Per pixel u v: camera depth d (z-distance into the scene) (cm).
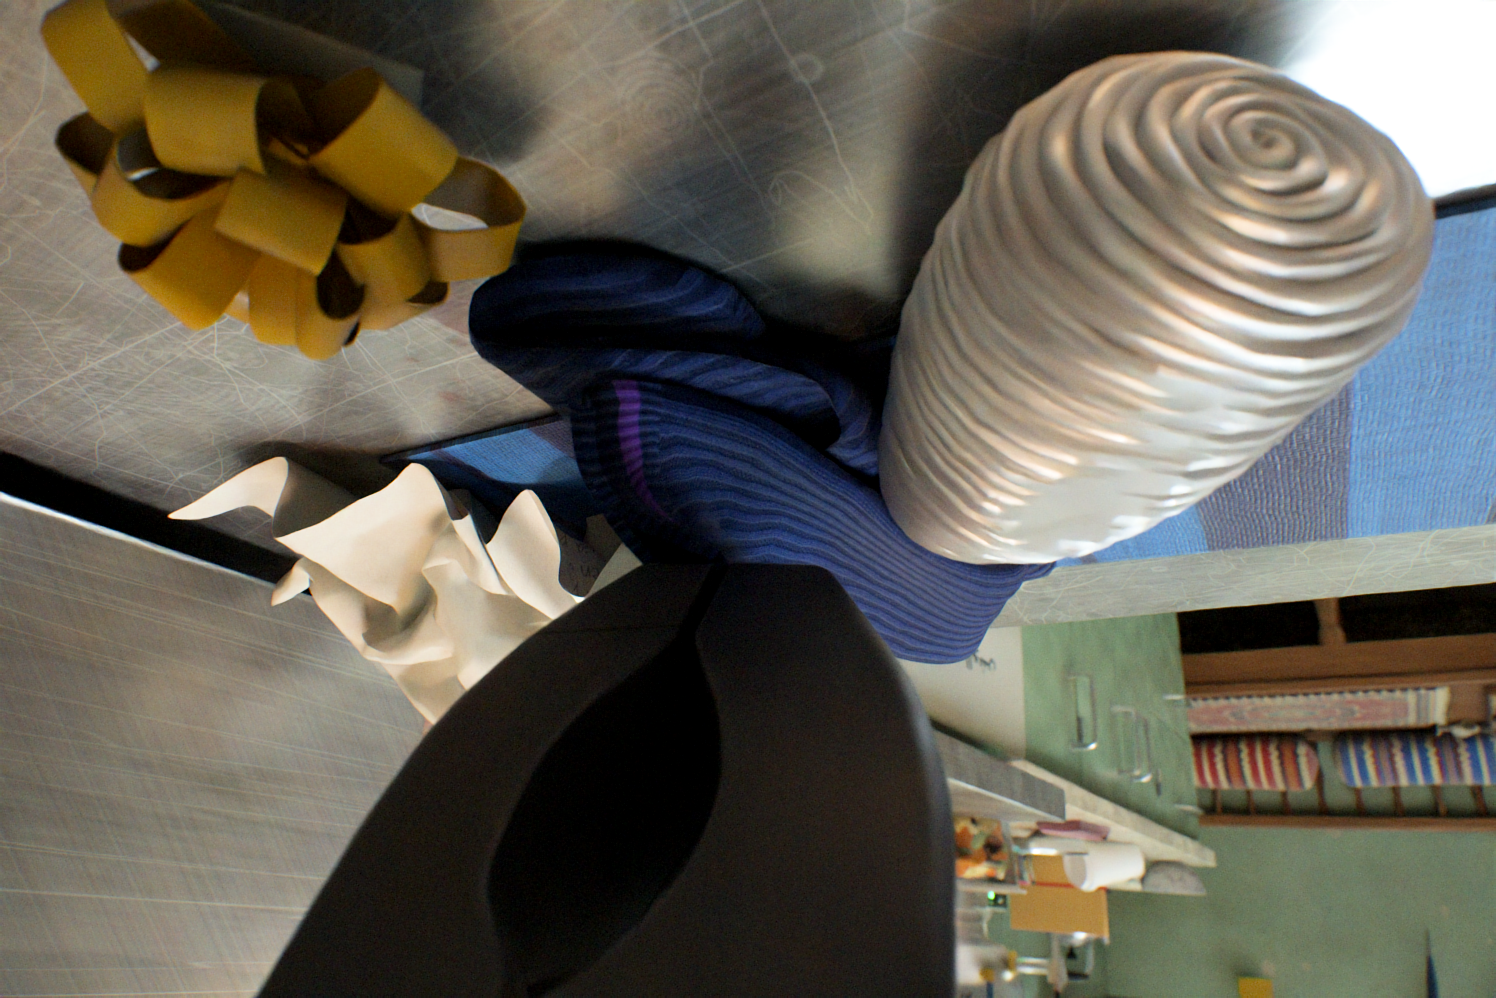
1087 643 154.2
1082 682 147.5
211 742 28.3
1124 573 26.5
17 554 24.8
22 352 20.0
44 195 14.9
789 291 15.6
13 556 24.8
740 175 13.2
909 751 9.8
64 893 24.4
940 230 11.3
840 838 8.9
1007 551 14.1
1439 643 212.3
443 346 18.3
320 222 10.6
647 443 16.4
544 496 24.4
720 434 17.1
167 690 27.5
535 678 11.8
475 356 18.5
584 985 7.9
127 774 26.2
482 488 24.2
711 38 11.1
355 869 9.2
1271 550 24.0
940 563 18.0
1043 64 11.0
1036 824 140.5
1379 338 9.2
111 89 10.1
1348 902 261.7
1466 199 12.3
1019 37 10.7
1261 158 8.8
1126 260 8.7
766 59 11.3
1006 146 9.9
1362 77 10.7
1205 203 8.6
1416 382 15.9
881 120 12.0
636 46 11.3
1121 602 28.9
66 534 25.9
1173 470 11.2
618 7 10.8
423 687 27.7
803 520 19.7
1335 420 17.4
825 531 20.0
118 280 17.1
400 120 10.5
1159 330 9.0
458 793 10.0
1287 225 8.6
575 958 11.4
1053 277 9.2
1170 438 10.3
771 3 10.6
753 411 17.3
